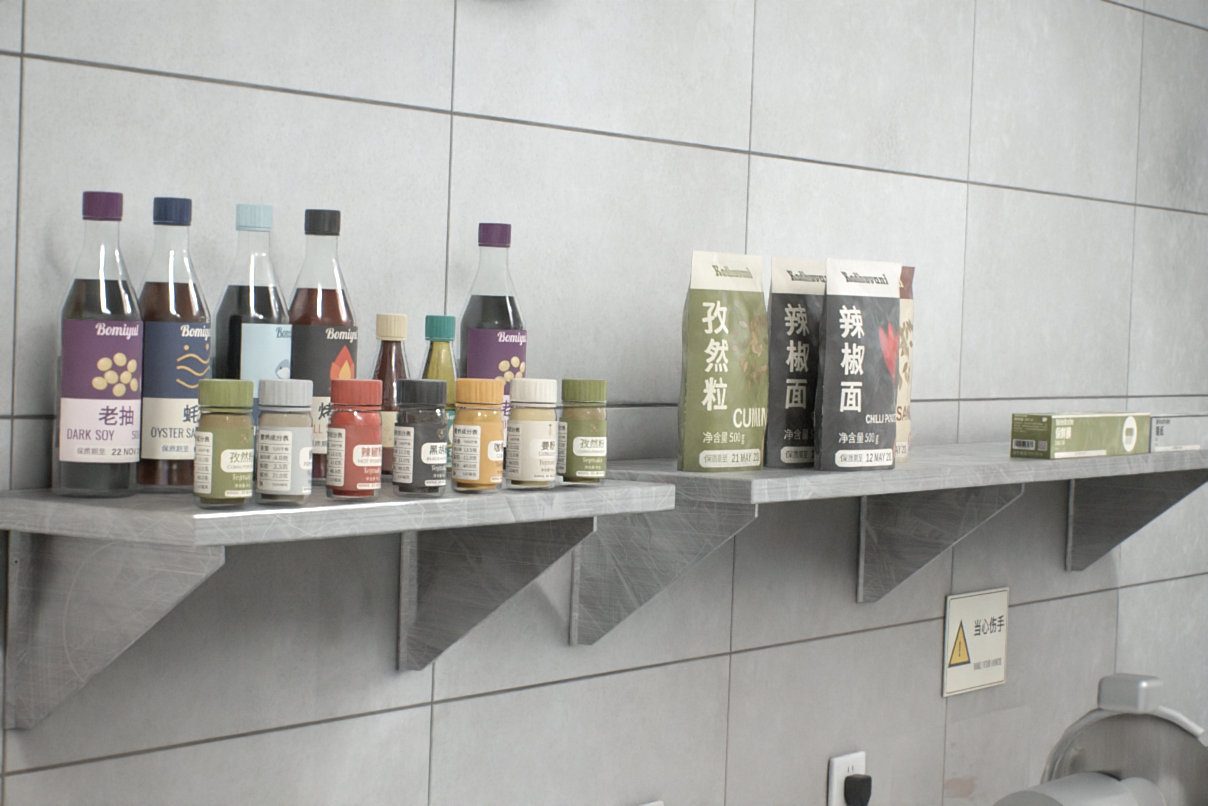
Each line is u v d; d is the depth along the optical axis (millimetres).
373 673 2726
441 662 2820
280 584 2597
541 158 2924
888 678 3672
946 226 3745
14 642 2302
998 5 3846
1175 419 3795
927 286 3707
